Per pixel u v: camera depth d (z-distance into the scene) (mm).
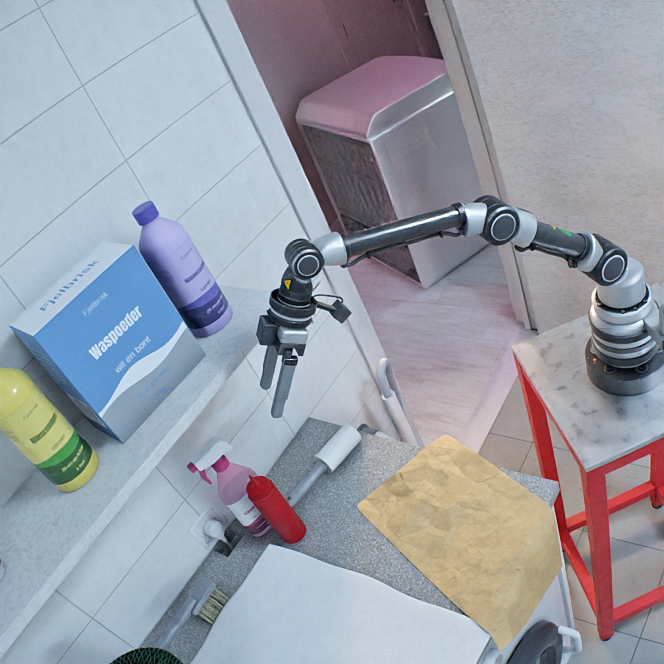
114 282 884
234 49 1192
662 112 1679
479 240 3222
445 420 2524
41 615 1002
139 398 946
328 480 1340
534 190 2155
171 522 1220
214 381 975
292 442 1468
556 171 2048
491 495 1156
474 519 1131
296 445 1456
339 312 932
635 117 1744
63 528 842
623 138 1817
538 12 1686
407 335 3009
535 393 1335
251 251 1306
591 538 1276
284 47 3402
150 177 1092
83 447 894
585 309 2401
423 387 2711
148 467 894
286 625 1103
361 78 3117
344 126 2833
